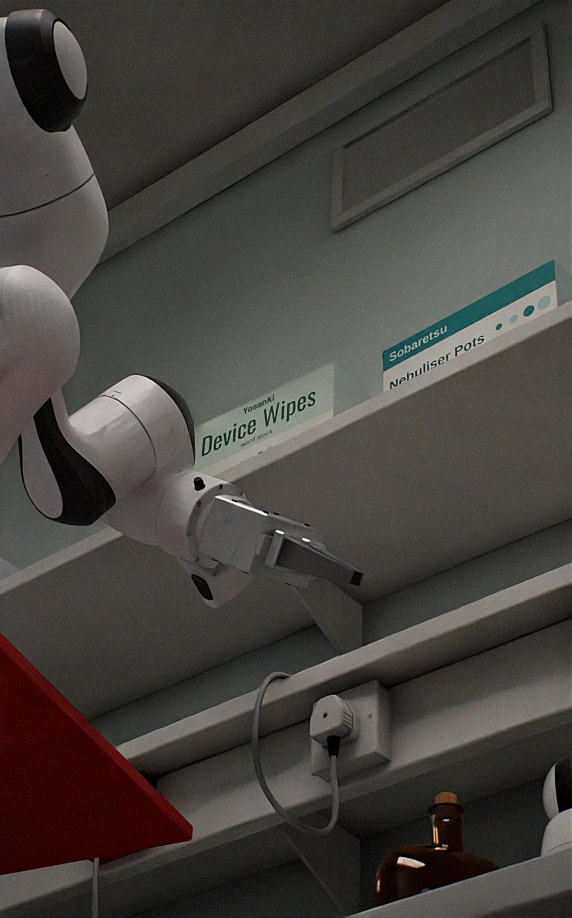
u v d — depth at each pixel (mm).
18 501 3015
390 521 2183
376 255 2708
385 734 1810
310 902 2123
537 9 2765
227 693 2414
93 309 3183
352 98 2932
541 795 1981
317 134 2995
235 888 2215
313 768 1825
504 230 2538
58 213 1669
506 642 1784
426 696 1813
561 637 1737
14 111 1542
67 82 1542
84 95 1582
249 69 2995
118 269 3199
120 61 2993
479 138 2669
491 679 1768
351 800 2047
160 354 2962
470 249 2566
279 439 2239
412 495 2142
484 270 2521
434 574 2265
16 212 1668
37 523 2941
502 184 2595
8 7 2918
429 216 2671
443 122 2757
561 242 2443
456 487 2126
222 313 2903
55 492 1733
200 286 2989
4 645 1058
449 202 2657
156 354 2970
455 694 1789
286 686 1887
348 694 1847
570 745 1933
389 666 1826
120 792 1181
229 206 3061
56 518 1757
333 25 2919
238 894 2207
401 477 2116
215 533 1737
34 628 2398
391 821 2082
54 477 1728
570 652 1720
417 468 2102
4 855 1258
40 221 1668
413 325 2562
